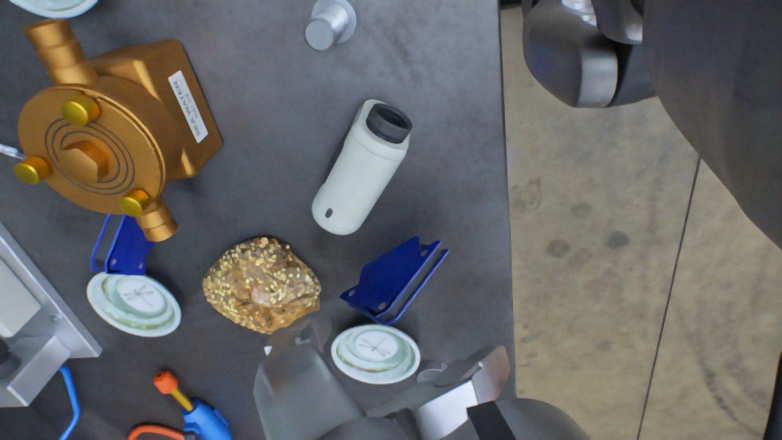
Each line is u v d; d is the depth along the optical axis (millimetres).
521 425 145
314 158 385
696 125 273
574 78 532
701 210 1394
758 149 206
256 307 438
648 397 1927
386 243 430
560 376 1898
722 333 1680
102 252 364
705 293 1579
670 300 1610
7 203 442
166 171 288
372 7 313
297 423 187
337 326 503
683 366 1799
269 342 273
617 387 1907
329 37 264
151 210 317
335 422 184
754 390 1844
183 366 570
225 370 567
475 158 372
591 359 1822
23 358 509
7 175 422
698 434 2046
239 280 429
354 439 161
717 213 1395
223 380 580
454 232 416
